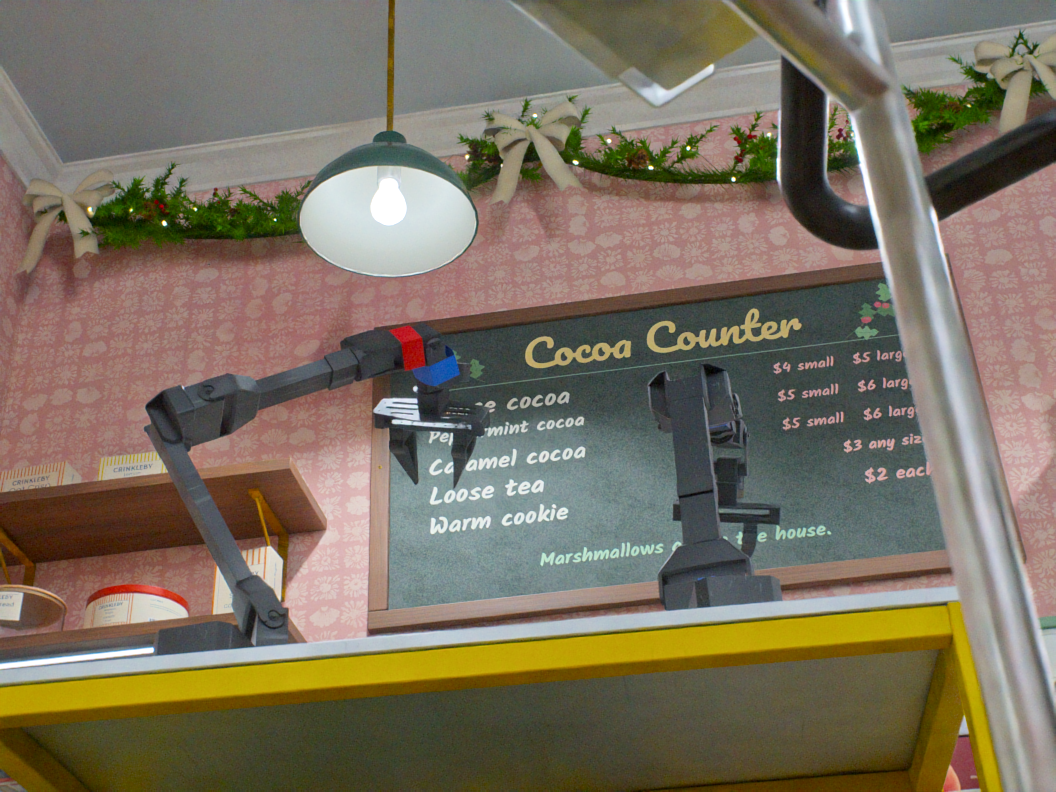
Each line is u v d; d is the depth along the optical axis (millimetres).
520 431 2863
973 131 3117
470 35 3134
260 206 3195
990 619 568
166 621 2504
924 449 2704
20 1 3011
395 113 3313
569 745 1641
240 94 3246
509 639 1412
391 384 2973
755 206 3098
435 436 2888
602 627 1407
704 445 1782
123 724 1541
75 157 3386
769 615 1394
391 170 2650
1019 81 2990
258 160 3356
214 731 1566
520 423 2873
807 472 2716
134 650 2528
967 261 2937
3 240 3206
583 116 3149
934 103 3073
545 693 1519
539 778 1722
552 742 1631
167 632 1516
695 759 1692
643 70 786
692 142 3091
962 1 3112
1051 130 863
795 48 689
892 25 3159
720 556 1679
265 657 1430
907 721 1623
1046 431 2703
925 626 1372
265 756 1631
